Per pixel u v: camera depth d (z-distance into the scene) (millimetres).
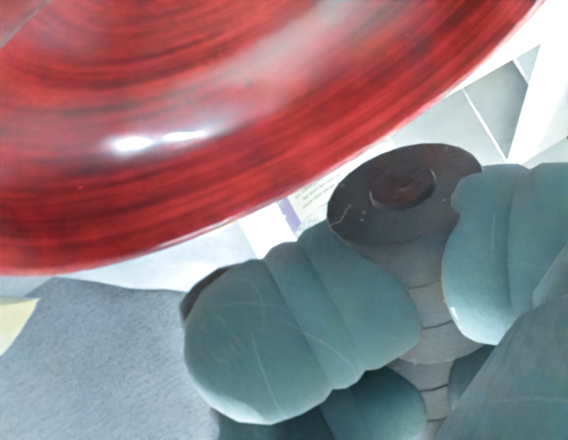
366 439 59
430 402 63
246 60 206
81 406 1245
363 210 53
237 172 205
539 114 1153
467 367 61
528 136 1280
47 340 1240
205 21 184
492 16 200
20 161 155
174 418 1278
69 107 168
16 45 140
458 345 55
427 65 213
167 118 195
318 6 206
